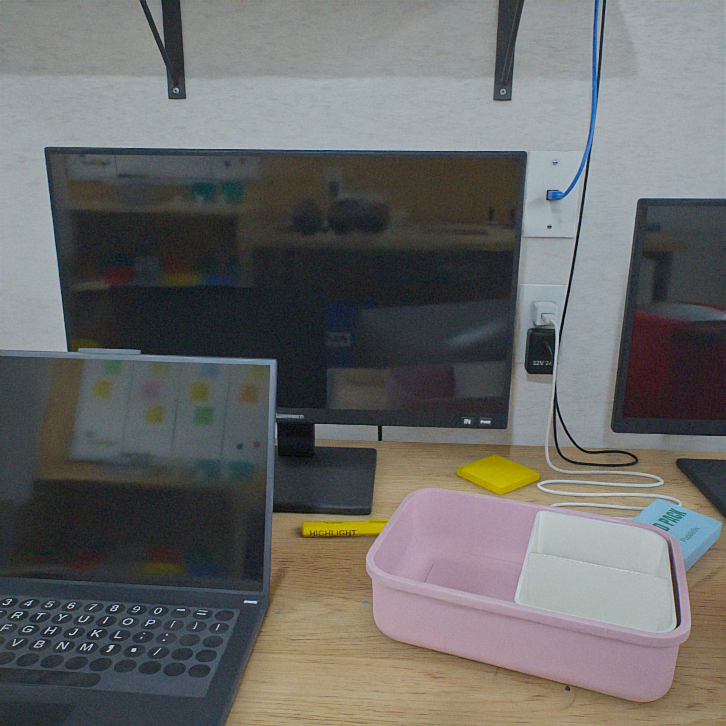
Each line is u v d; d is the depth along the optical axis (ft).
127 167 2.584
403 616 1.864
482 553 2.318
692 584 2.230
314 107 3.042
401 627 1.877
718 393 2.686
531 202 3.083
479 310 2.652
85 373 2.114
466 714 1.686
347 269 2.639
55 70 3.066
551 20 2.895
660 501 2.591
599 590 1.932
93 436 2.113
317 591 2.167
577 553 2.201
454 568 2.252
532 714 1.689
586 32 2.900
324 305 2.682
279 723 1.653
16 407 2.134
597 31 2.897
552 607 1.995
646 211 2.518
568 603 1.975
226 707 1.649
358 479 2.849
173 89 3.044
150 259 2.674
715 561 2.364
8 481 2.138
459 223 2.567
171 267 2.677
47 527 2.128
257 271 2.662
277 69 3.009
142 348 2.775
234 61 3.011
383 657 1.877
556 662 1.736
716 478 2.898
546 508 2.224
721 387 2.679
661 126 2.981
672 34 2.884
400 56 2.966
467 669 1.836
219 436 2.078
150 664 1.783
